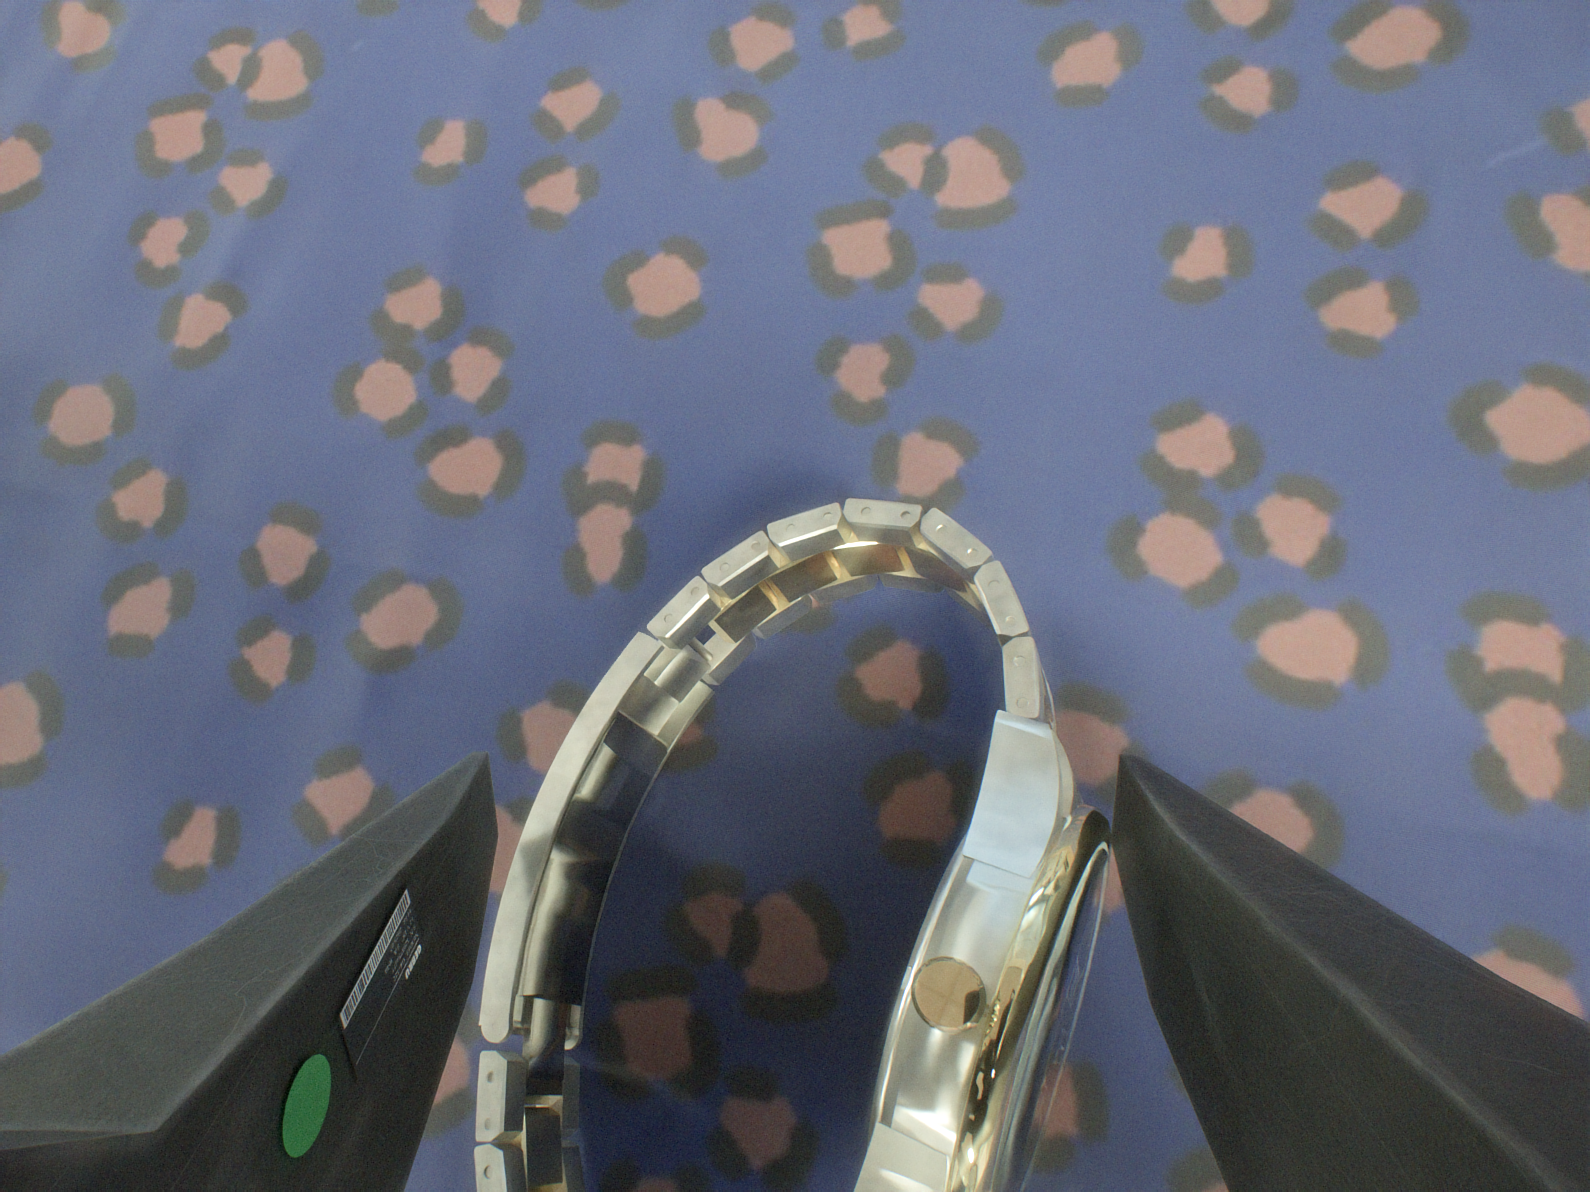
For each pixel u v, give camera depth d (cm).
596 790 13.6
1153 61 16.6
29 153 19.0
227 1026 8.2
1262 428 14.9
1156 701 14.2
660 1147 13.6
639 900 14.4
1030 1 17.1
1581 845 13.2
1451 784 13.5
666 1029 13.9
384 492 16.5
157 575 16.6
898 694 14.6
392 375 17.0
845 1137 13.3
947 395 15.6
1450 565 14.1
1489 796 13.4
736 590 13.5
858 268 16.4
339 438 16.8
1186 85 16.4
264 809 15.4
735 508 15.6
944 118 16.8
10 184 18.9
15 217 18.7
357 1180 9.8
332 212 17.9
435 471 16.4
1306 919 8.9
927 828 14.1
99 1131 7.3
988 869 10.5
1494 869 13.2
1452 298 15.0
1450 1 16.2
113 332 17.9
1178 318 15.5
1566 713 13.5
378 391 16.9
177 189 18.4
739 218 16.9
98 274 18.2
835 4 17.6
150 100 19.0
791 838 14.3
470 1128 13.9
